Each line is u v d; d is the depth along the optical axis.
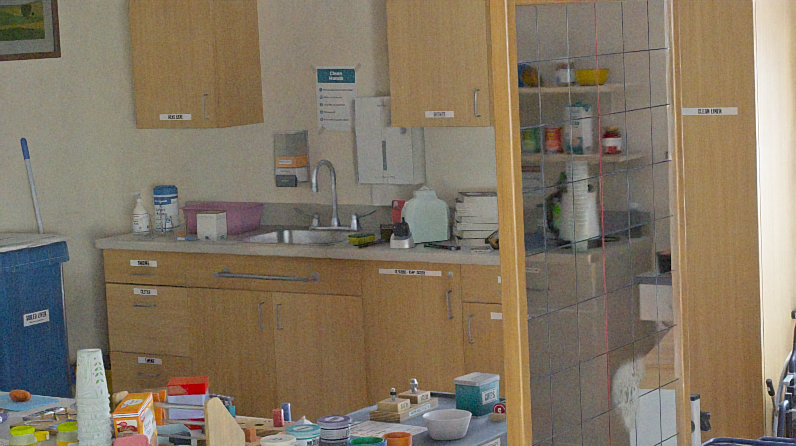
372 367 7.330
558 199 2.957
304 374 7.521
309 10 8.015
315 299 7.442
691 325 6.677
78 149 8.664
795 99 6.746
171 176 8.561
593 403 3.077
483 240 7.205
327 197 8.087
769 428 6.615
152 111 8.142
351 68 7.931
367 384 7.354
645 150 3.219
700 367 6.678
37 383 7.887
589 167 3.044
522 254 2.842
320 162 7.812
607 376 3.118
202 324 7.785
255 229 8.069
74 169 8.645
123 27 8.608
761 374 6.551
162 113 8.112
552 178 2.938
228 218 7.937
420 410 4.444
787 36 6.665
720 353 6.628
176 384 4.884
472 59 7.214
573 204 3.000
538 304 2.910
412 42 7.356
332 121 8.020
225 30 7.983
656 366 3.279
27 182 8.390
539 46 2.892
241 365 7.697
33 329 7.857
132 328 8.005
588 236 3.047
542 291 2.920
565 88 2.967
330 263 7.379
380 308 7.273
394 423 4.364
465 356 7.083
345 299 7.361
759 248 6.497
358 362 7.364
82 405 4.230
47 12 8.455
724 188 6.540
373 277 7.273
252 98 8.154
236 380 7.722
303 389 7.533
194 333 7.815
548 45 2.916
